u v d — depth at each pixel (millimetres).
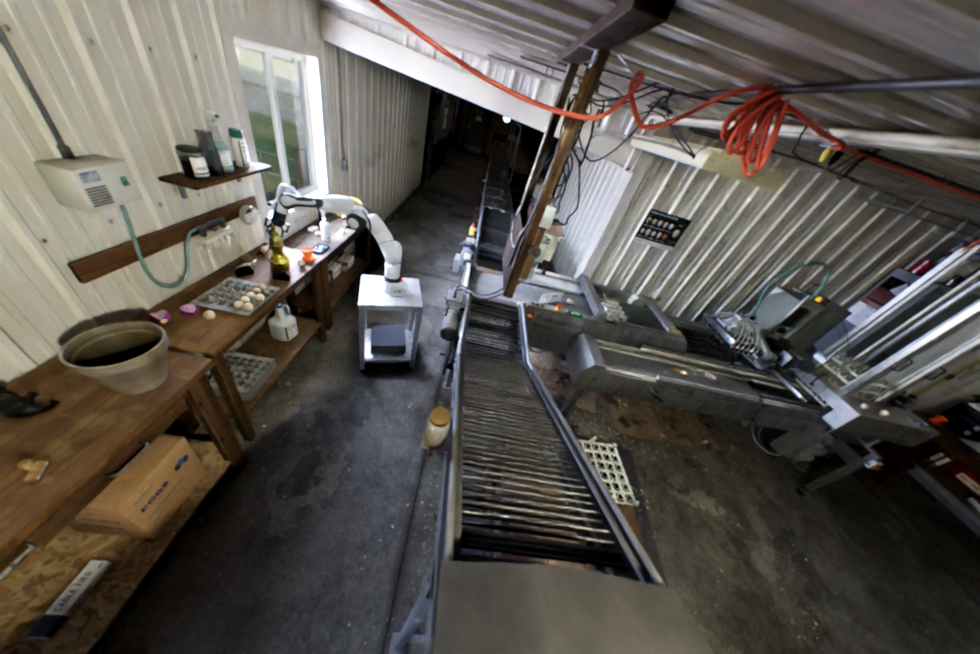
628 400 3123
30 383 1061
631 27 734
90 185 1058
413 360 2633
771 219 3056
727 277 3479
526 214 1742
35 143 998
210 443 1681
